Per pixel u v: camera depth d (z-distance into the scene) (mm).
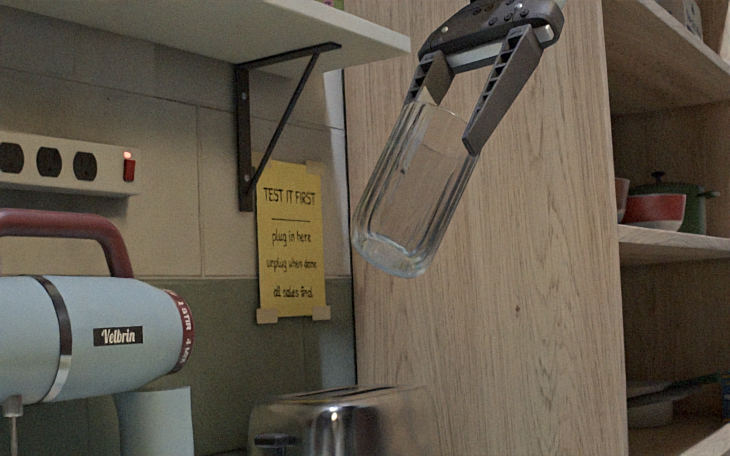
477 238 1407
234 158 1317
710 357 2316
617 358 1287
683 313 2357
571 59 1337
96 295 862
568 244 1332
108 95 1133
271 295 1350
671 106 2366
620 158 2460
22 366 779
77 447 1052
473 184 1414
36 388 802
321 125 1492
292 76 1411
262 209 1348
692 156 2358
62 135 1070
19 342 774
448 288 1430
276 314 1356
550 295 1343
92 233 901
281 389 1363
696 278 2343
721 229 2313
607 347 1296
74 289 846
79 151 1041
